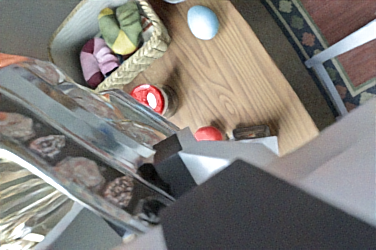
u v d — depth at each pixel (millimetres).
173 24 471
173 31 473
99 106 82
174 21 469
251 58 439
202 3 447
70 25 442
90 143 62
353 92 1021
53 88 73
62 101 72
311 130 428
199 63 468
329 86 934
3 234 125
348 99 1033
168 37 451
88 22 466
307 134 431
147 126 92
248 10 1108
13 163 122
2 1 523
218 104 471
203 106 480
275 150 317
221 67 457
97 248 53
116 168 61
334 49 668
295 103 429
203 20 396
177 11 464
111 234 59
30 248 128
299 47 1065
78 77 496
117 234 61
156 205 57
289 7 1045
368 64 985
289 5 1043
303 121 430
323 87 1062
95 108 80
